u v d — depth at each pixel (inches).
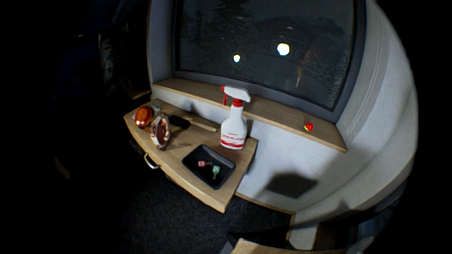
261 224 28.61
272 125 16.52
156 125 13.40
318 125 16.77
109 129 53.22
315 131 15.09
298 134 15.07
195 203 33.67
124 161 38.98
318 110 18.97
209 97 20.75
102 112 68.42
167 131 17.85
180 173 12.87
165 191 34.67
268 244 21.45
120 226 13.60
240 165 15.25
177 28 23.92
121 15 19.49
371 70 6.91
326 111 18.08
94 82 59.41
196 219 28.42
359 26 5.60
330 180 16.35
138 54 24.57
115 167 33.88
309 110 20.04
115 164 35.18
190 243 20.08
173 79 30.49
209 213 31.28
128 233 13.33
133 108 54.79
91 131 44.11
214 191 11.65
